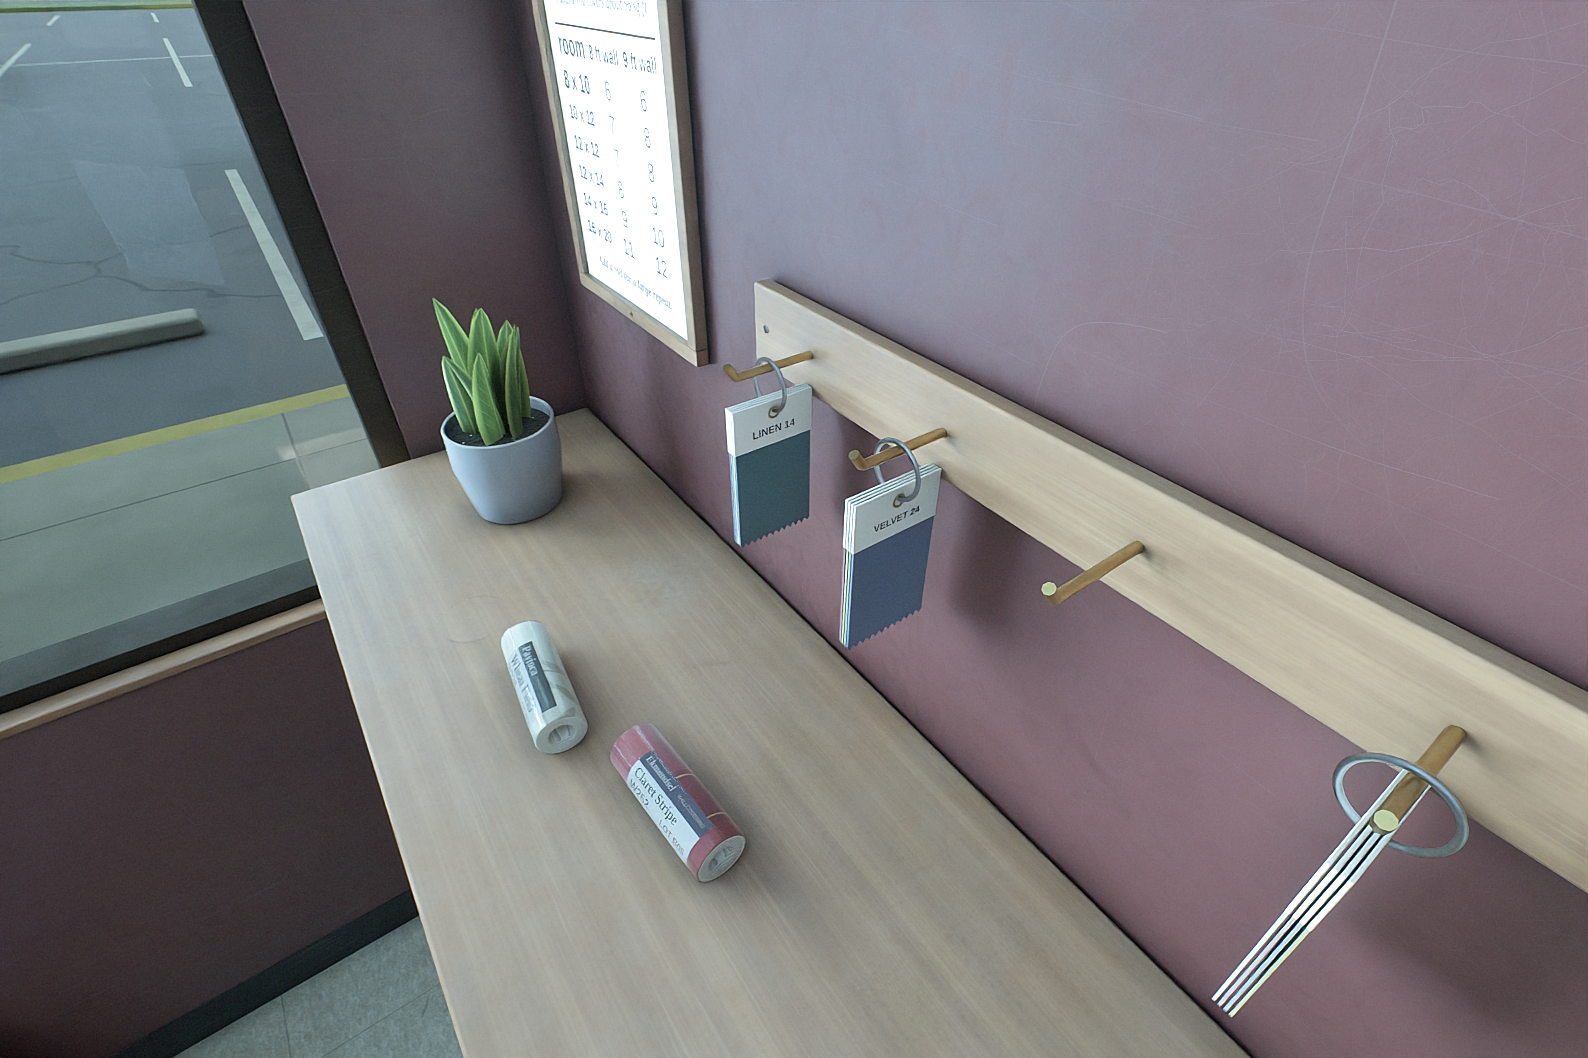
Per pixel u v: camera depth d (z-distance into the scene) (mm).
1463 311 302
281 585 1233
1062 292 451
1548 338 284
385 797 709
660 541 1019
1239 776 471
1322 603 368
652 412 1084
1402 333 321
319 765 1373
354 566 976
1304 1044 506
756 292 694
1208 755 485
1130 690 520
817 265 639
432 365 1140
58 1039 1335
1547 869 348
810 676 829
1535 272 280
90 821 1176
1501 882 367
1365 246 320
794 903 631
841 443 707
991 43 431
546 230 1140
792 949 601
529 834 679
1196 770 498
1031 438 483
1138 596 458
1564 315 278
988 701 662
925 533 597
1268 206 345
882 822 690
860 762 741
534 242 1139
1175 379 412
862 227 576
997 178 460
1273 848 470
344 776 1418
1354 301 331
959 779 726
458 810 698
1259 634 401
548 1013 565
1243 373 381
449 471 1155
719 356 849
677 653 856
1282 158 334
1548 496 300
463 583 950
